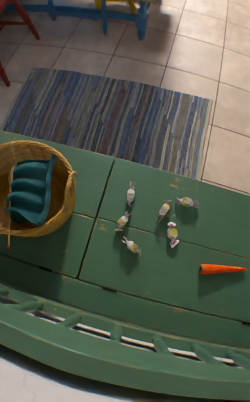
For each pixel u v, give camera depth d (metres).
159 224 0.828
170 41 1.546
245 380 0.323
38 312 0.723
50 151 0.741
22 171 0.707
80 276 0.791
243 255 0.808
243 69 1.507
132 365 0.310
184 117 1.404
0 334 0.316
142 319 0.765
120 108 1.413
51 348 0.306
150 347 0.696
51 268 0.795
